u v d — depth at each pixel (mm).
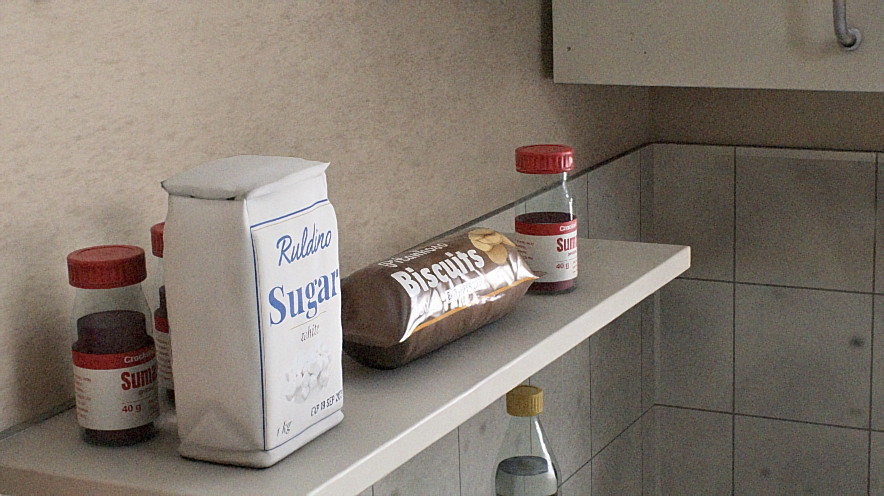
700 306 1813
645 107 1790
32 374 926
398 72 1285
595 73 1495
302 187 846
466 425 1422
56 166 932
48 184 927
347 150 1223
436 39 1338
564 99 1586
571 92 1600
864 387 1747
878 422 1749
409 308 969
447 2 1351
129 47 983
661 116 1795
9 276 904
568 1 1492
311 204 852
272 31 1121
